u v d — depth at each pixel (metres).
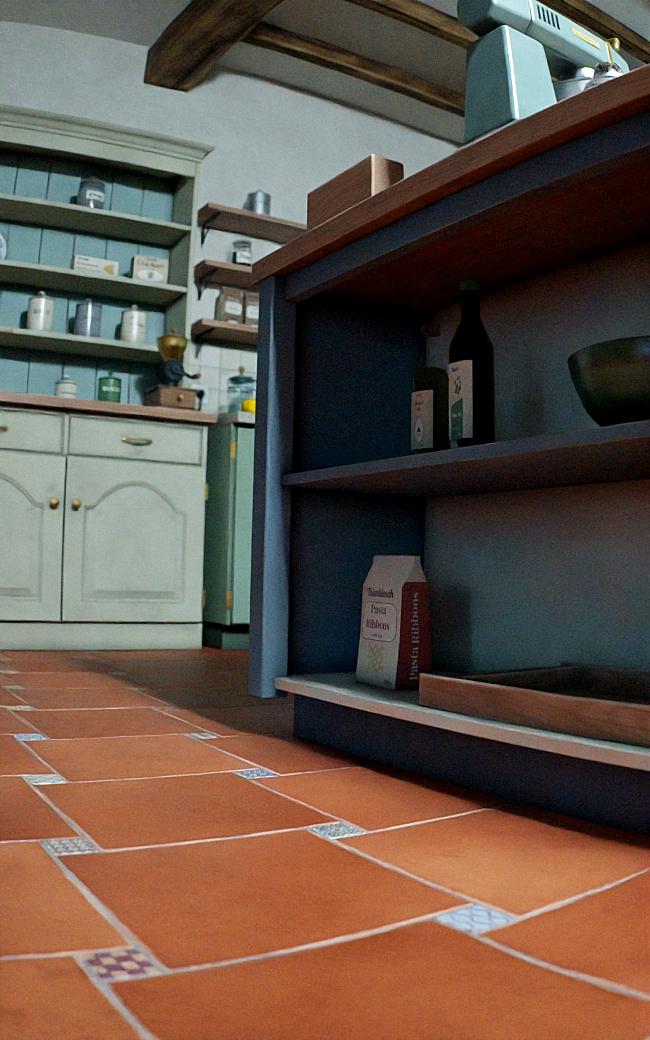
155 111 3.836
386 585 1.523
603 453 1.092
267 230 4.001
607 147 0.989
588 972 0.586
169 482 3.290
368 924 0.723
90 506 3.125
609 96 0.944
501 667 1.640
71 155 3.533
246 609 3.323
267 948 0.665
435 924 0.719
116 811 1.068
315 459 1.731
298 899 0.786
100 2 3.376
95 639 3.130
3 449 2.998
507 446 1.144
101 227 3.572
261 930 0.705
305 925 0.720
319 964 0.634
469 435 1.321
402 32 3.675
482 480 1.467
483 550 1.705
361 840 0.984
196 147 3.614
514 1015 0.525
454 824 1.048
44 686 2.154
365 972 0.618
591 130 1.009
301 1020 0.533
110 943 0.653
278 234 4.051
